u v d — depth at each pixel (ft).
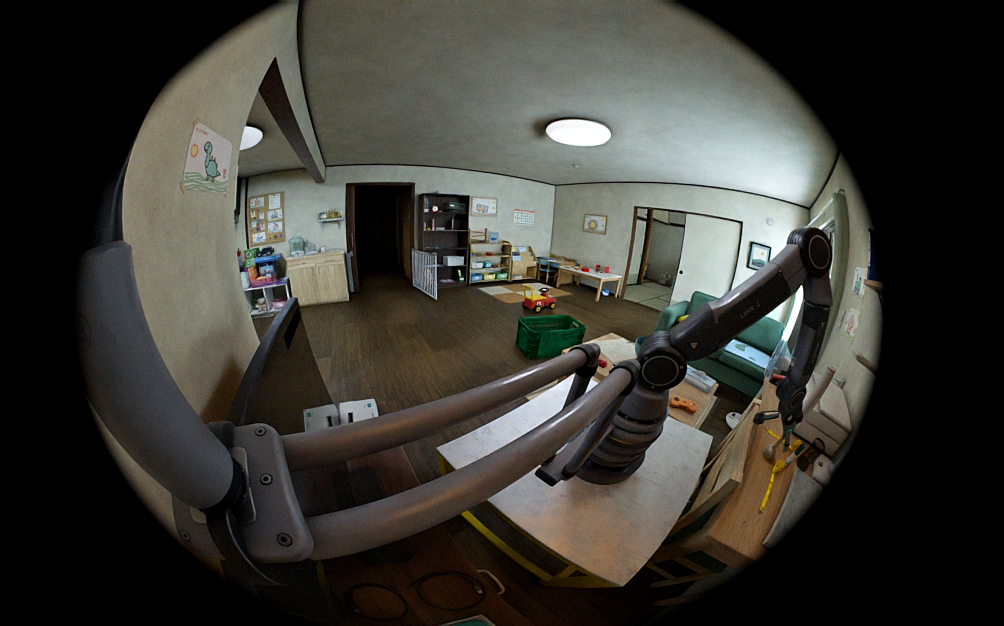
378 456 2.179
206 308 1.156
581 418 0.367
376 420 0.302
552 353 7.030
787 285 0.516
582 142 5.880
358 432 0.271
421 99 4.109
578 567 0.628
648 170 7.967
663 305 12.429
